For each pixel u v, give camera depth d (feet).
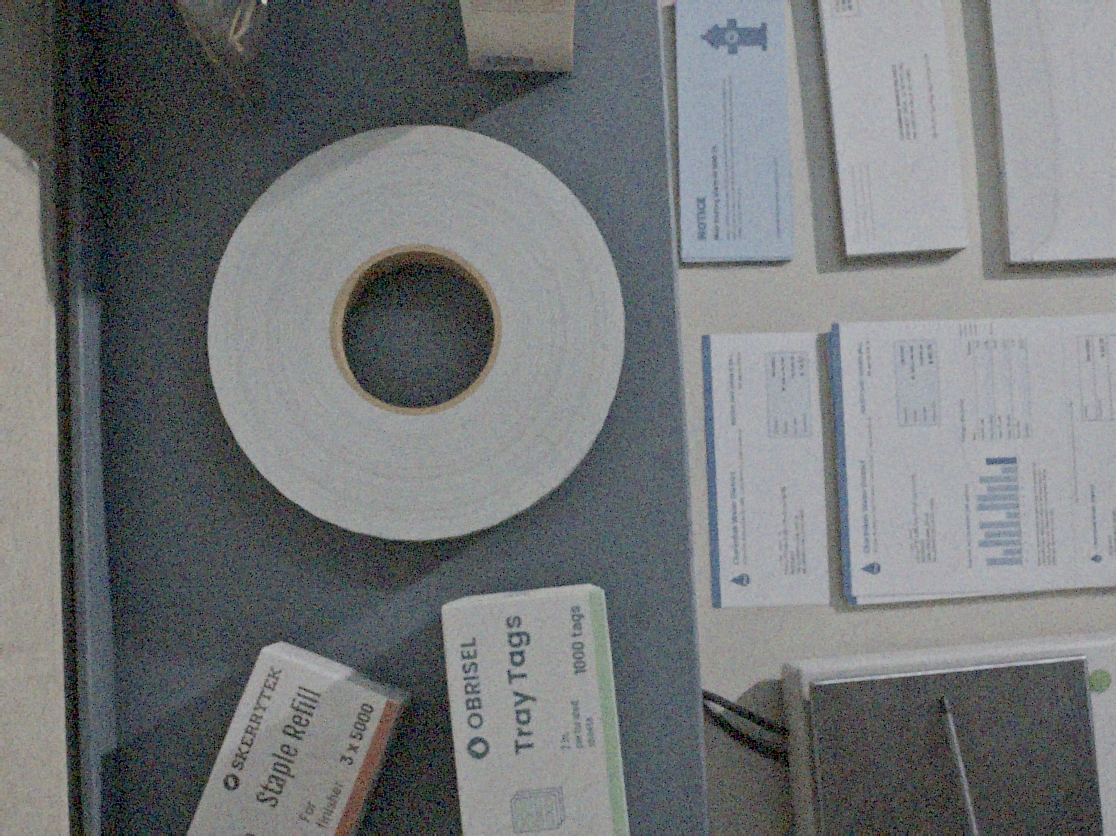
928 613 3.892
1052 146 3.929
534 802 1.818
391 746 2.387
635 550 2.432
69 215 2.346
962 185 3.943
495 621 1.837
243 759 2.235
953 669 3.523
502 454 2.346
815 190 3.986
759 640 3.886
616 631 2.421
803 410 3.935
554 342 2.361
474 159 2.386
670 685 2.414
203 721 2.408
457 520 2.338
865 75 3.964
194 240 2.475
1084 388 3.918
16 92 2.198
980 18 4.028
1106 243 3.924
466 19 2.267
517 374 2.357
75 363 2.325
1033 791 3.497
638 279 2.470
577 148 2.488
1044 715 3.512
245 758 2.235
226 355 2.359
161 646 2.418
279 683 2.245
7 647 2.059
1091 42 3.971
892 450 3.903
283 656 2.250
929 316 3.958
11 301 2.144
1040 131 3.936
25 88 2.239
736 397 3.937
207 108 2.494
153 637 2.419
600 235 2.376
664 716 2.410
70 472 2.383
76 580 2.297
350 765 2.235
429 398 2.453
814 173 3.990
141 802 2.397
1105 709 3.585
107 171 2.485
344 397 2.354
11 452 2.116
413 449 2.347
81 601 2.294
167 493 2.439
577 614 1.838
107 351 2.459
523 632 1.835
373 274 2.434
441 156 2.387
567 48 2.388
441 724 2.408
